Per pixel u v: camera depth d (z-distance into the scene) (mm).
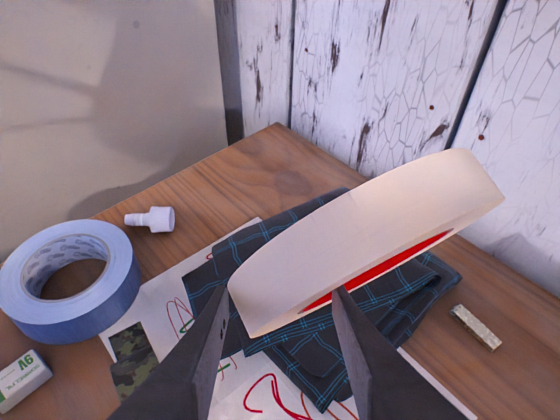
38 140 501
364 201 136
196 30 571
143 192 527
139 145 607
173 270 442
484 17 360
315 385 345
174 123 631
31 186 526
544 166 385
